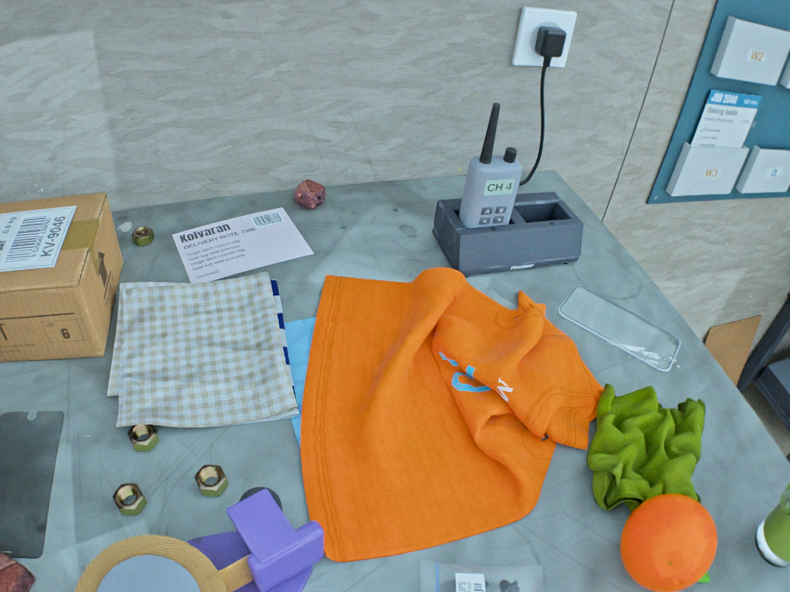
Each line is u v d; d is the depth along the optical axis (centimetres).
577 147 88.1
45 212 54.4
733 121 91.2
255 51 63.9
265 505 39.1
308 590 40.3
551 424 51.2
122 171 68.9
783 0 75.8
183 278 63.7
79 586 33.1
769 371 163.4
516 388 52.8
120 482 44.9
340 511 45.2
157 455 47.3
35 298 47.5
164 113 65.6
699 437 48.6
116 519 42.4
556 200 72.6
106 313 56.3
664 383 58.5
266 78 66.7
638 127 88.5
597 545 44.6
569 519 46.4
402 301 63.5
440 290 61.3
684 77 83.5
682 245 114.2
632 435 48.4
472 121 79.5
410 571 42.2
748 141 97.1
